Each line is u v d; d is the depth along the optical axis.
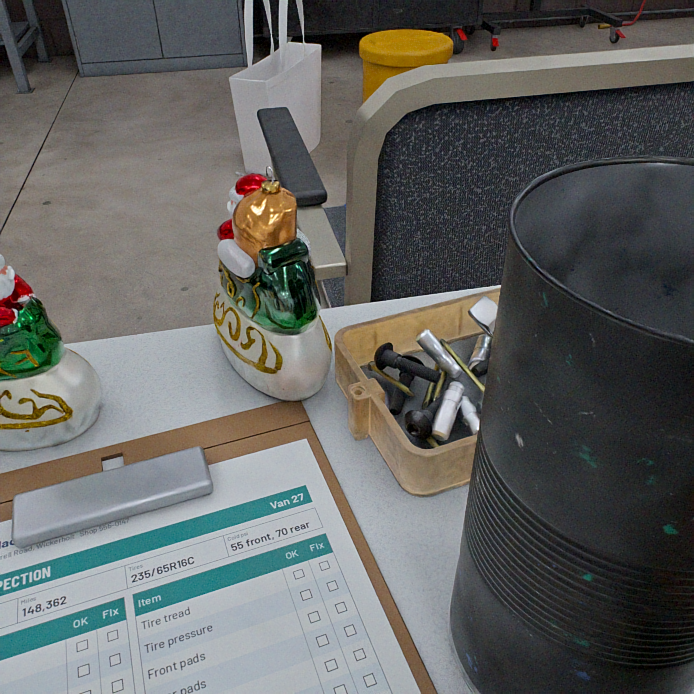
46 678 0.276
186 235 2.127
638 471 0.159
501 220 0.711
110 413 0.407
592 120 0.647
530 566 0.203
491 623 0.236
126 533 0.332
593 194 0.212
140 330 1.722
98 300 1.837
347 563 0.317
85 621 0.295
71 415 0.372
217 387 0.425
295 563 0.317
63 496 0.339
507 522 0.204
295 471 0.363
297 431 0.388
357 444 0.383
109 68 3.538
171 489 0.342
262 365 0.392
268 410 0.403
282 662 0.279
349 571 0.313
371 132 0.602
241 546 0.325
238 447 0.379
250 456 0.372
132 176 2.503
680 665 0.208
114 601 0.303
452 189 0.669
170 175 2.505
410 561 0.322
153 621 0.295
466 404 0.388
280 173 0.871
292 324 0.374
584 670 0.214
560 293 0.151
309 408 0.408
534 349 0.167
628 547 0.174
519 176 0.676
